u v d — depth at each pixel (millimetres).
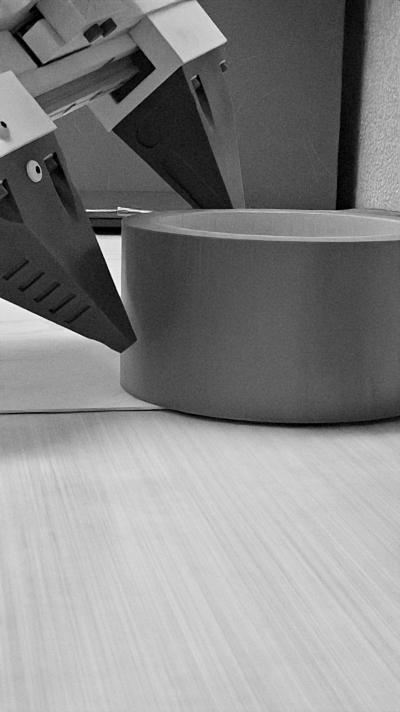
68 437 352
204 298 367
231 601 241
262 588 247
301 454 341
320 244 358
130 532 277
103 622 230
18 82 358
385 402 375
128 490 306
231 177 458
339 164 1244
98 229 899
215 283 365
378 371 372
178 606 238
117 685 205
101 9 391
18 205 338
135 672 210
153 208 870
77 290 357
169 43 439
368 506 299
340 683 208
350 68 1207
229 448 345
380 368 372
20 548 266
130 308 393
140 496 302
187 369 374
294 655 218
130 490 306
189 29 457
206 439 354
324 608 238
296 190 1153
